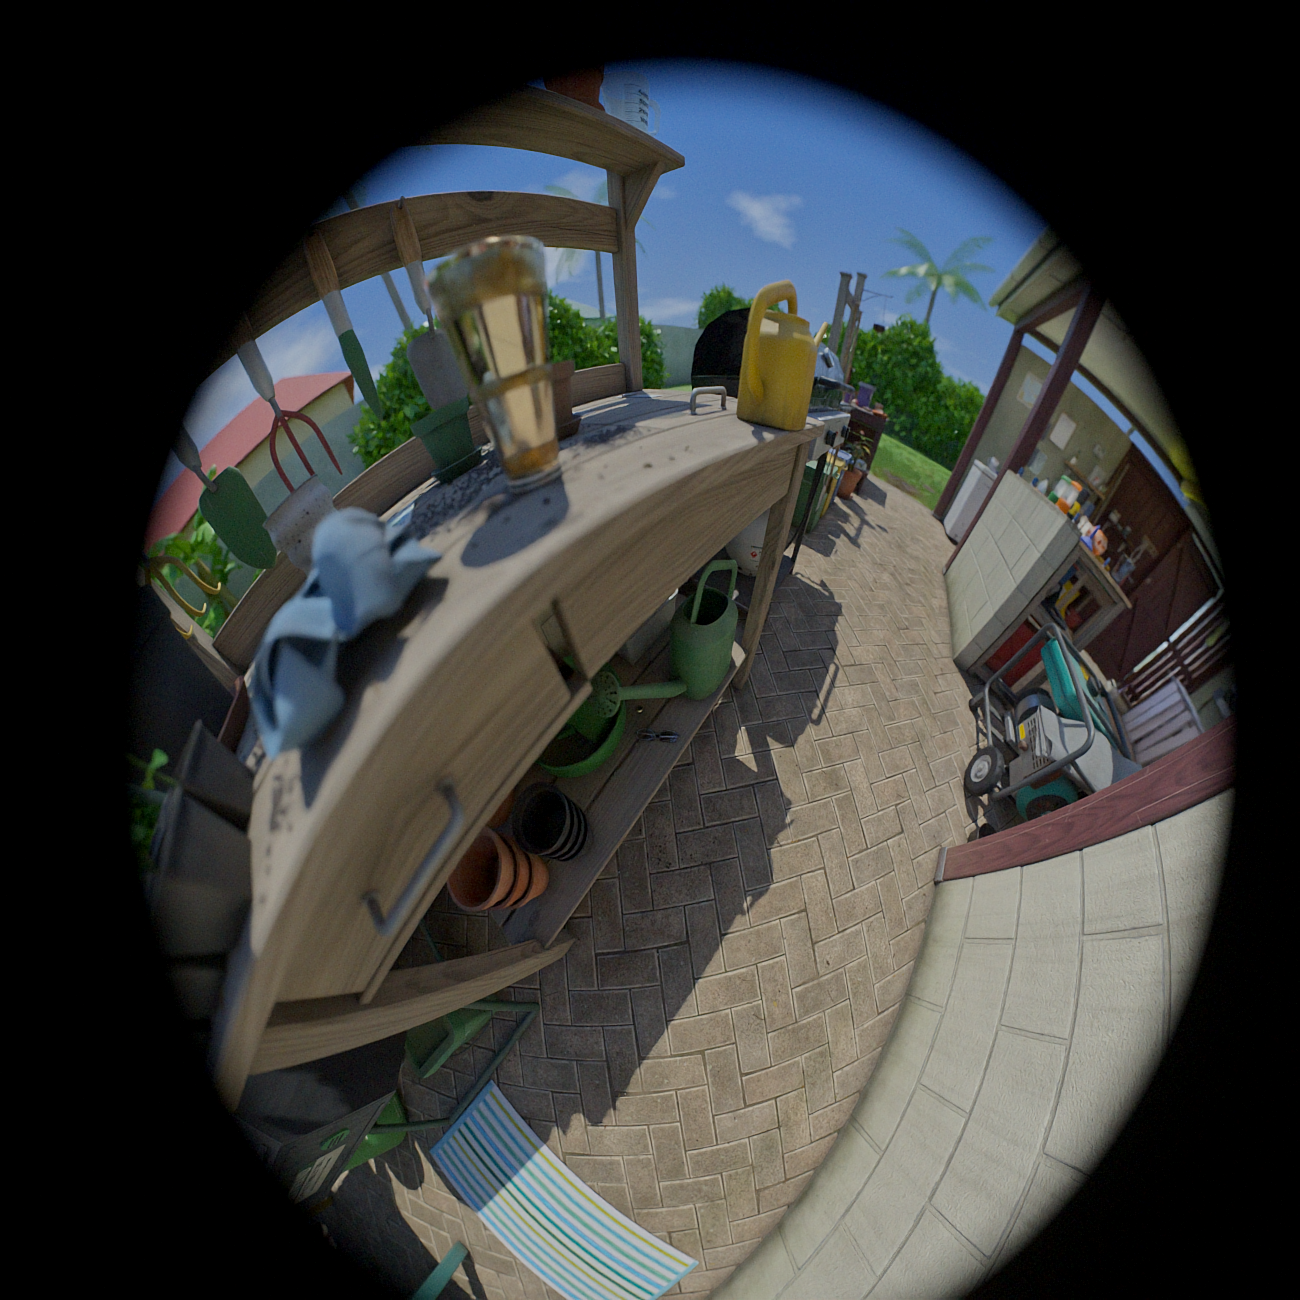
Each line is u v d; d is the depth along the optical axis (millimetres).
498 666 166
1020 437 656
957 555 1472
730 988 647
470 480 225
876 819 849
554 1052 542
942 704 1072
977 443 1460
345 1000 101
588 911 741
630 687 543
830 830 849
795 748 979
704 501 276
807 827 851
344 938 98
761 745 983
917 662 1193
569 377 220
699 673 719
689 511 264
